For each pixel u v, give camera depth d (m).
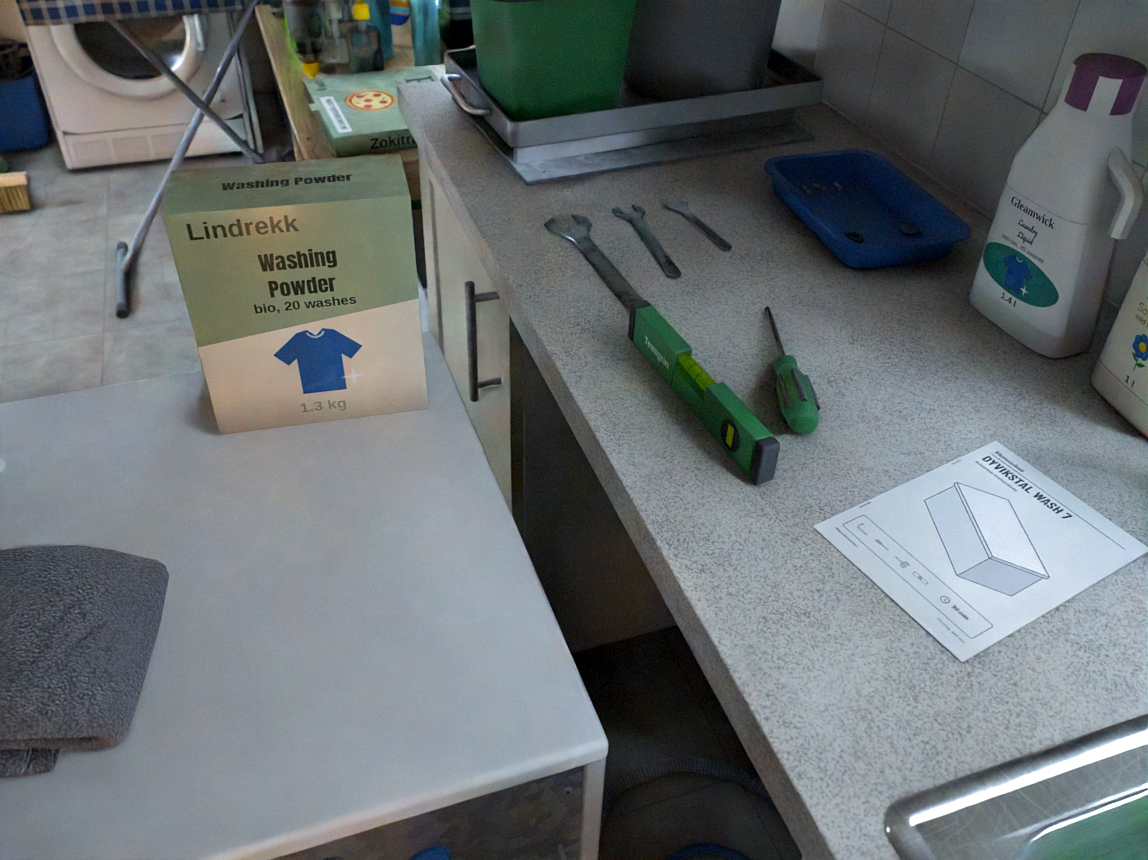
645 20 1.255
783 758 0.597
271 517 0.828
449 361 1.632
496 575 0.783
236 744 0.659
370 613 0.750
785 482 0.792
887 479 0.799
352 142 1.585
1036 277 0.920
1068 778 0.590
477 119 1.337
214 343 0.848
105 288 2.678
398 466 0.882
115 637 0.687
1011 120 1.104
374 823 0.630
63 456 0.882
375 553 0.798
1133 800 0.584
